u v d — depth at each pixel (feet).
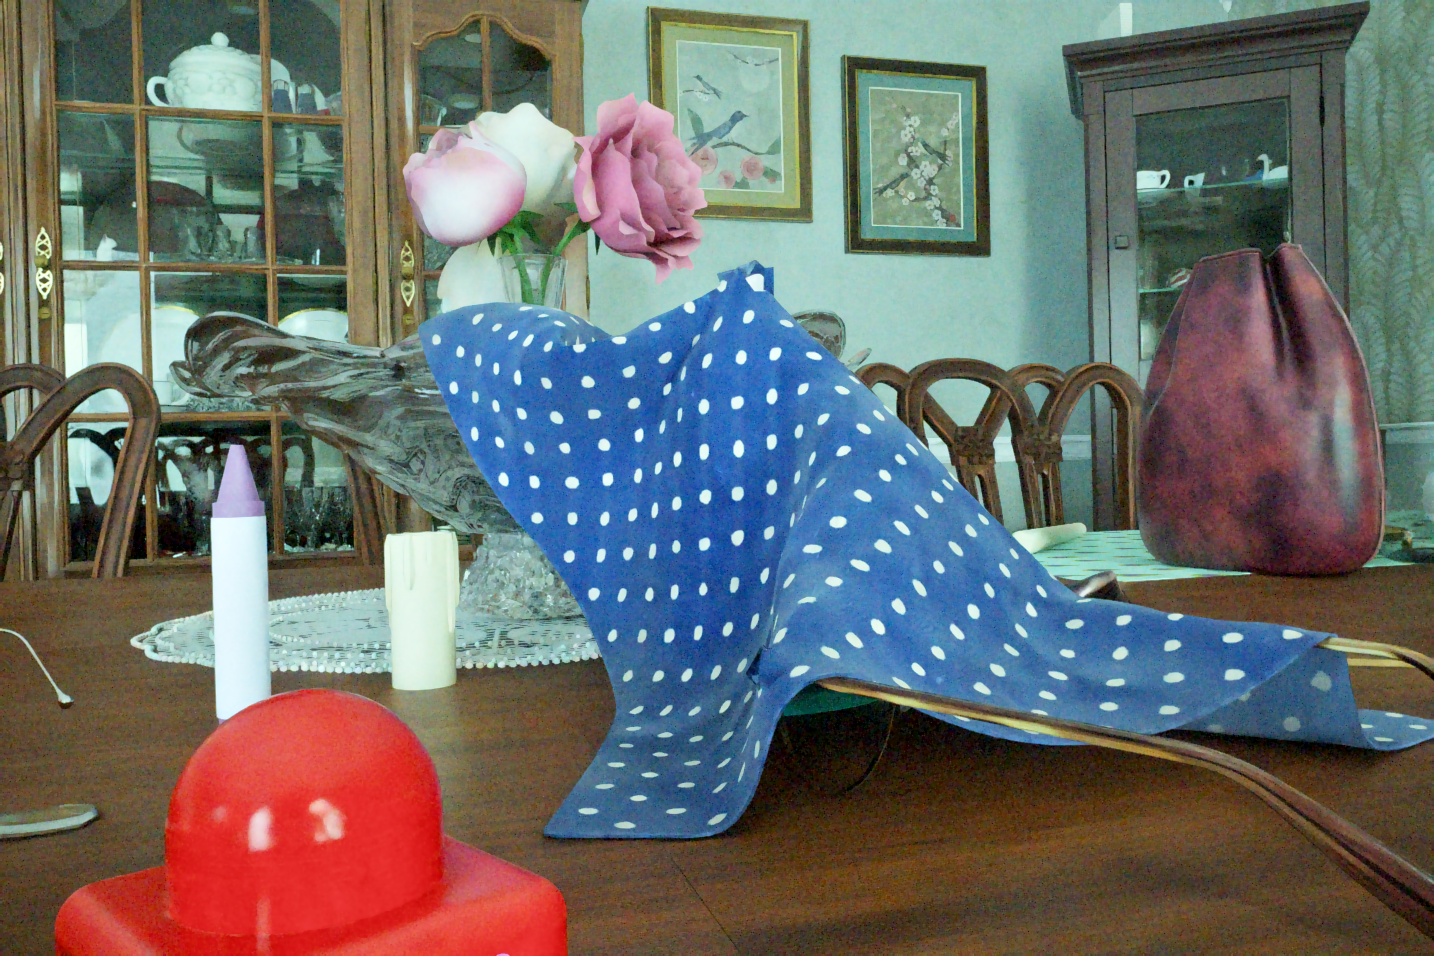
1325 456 2.427
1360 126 9.056
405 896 0.433
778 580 1.024
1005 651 1.050
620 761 1.050
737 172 9.143
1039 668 1.046
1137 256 8.269
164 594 2.785
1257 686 1.045
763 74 9.192
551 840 0.842
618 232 2.027
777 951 0.639
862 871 0.761
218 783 0.418
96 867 0.809
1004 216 9.832
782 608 0.959
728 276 1.395
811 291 9.357
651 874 0.766
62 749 1.174
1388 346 8.857
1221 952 0.622
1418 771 0.963
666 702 1.227
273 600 2.579
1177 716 0.943
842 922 0.677
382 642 1.871
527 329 1.427
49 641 1.995
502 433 1.466
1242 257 2.618
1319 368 2.457
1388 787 0.920
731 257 9.174
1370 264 8.999
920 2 9.622
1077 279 10.023
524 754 1.102
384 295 7.004
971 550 1.123
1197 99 8.079
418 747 0.461
